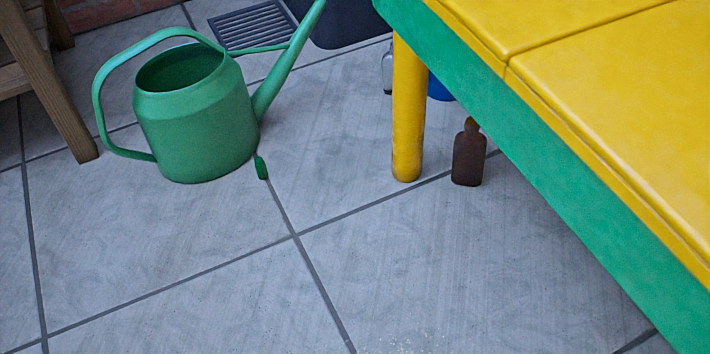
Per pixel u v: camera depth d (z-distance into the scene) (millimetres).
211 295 989
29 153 1225
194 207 1116
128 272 1023
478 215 1086
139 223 1094
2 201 1140
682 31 551
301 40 1164
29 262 1041
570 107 483
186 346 928
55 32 1423
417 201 1112
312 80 1353
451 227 1070
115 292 997
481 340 924
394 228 1072
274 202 1119
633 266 505
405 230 1069
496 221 1076
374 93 1316
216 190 1142
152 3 1554
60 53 1461
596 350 905
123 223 1095
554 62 522
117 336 942
